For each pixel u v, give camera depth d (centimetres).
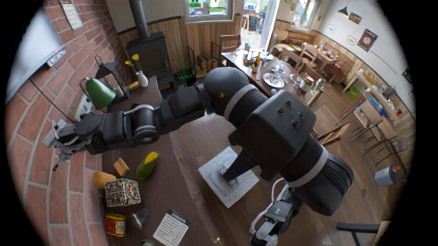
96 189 35.4
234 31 193.2
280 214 22.7
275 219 21.8
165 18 130.5
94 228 22.6
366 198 73.9
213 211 101.8
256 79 101.1
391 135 60.4
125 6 90.3
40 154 14.3
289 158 14.1
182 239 31.6
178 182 44.9
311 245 64.9
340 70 221.4
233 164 44.2
